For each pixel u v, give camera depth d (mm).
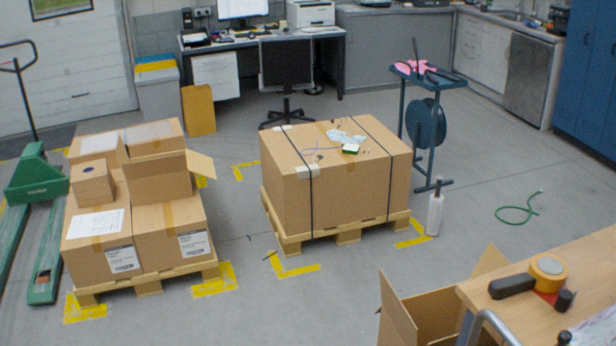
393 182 2606
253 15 4547
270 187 2771
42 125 4477
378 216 2697
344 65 4723
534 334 960
